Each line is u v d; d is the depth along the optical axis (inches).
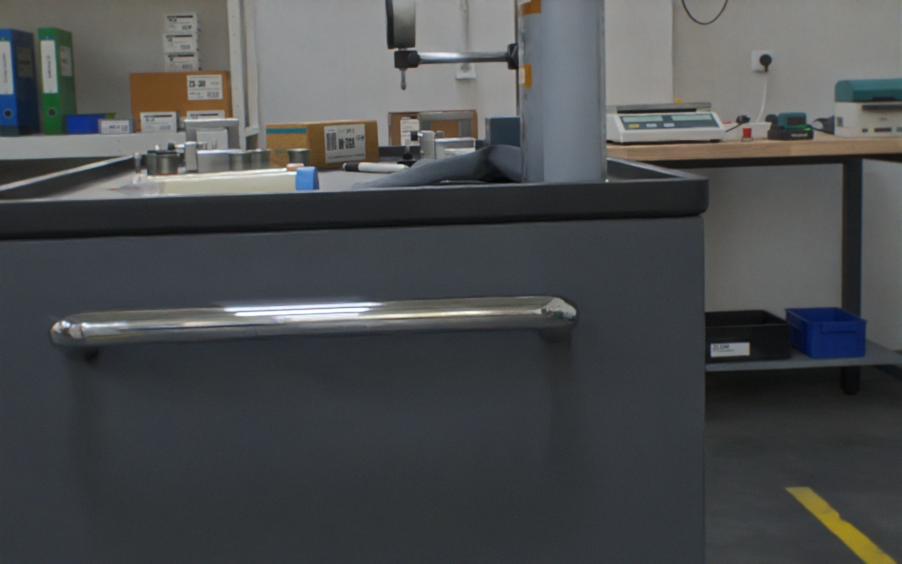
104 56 171.29
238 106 149.88
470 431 34.17
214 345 33.48
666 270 33.96
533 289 33.81
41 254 32.93
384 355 33.78
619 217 33.73
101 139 149.39
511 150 39.36
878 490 132.94
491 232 33.56
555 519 34.61
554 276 33.80
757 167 178.43
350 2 172.37
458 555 34.57
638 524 34.77
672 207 33.60
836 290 181.25
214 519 34.04
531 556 34.69
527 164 35.81
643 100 171.60
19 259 32.91
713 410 168.09
